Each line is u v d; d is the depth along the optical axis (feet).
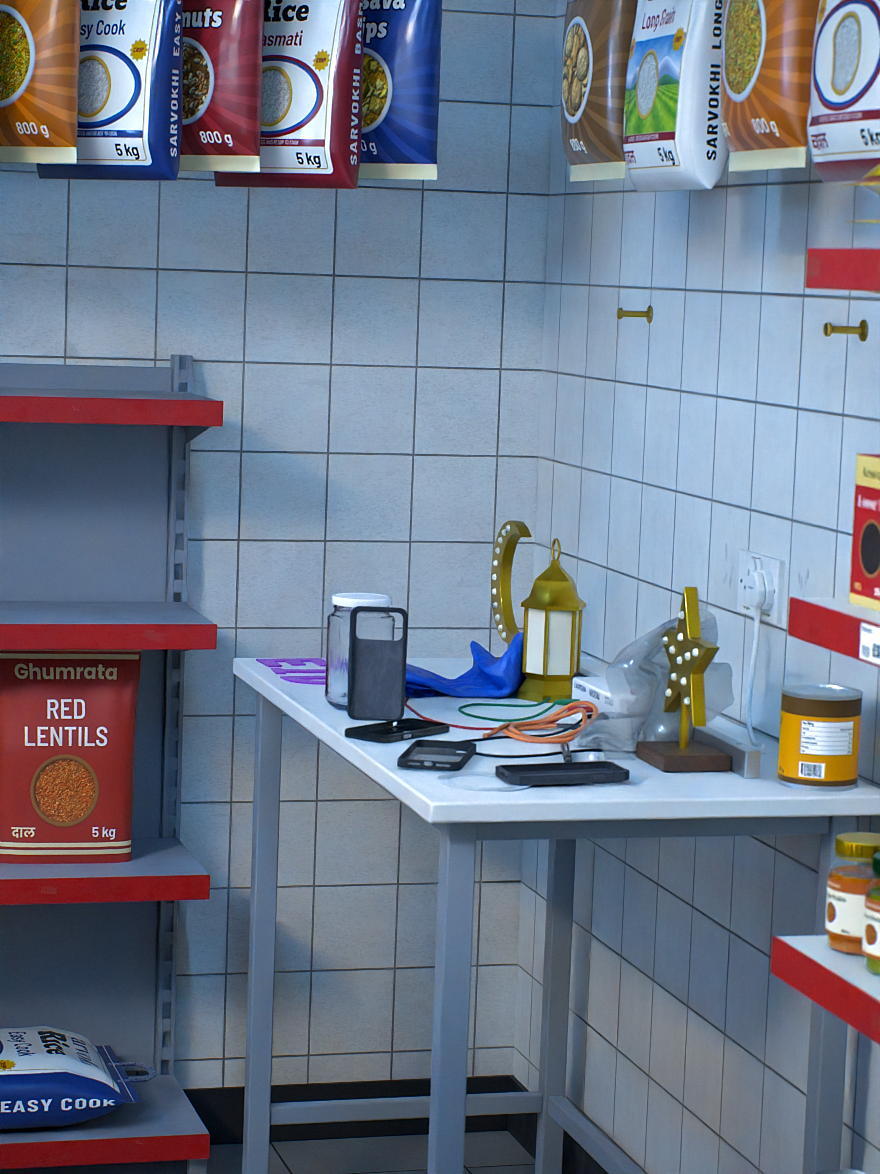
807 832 11.236
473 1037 16.201
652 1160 13.994
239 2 13.330
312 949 15.878
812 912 12.065
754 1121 12.693
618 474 14.545
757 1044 12.662
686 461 13.579
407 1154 15.790
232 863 15.693
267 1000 14.408
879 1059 11.395
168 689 15.326
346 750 11.976
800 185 12.234
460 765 11.306
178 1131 14.573
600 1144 14.086
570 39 12.838
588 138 12.668
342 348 15.508
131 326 15.183
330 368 15.503
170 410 14.154
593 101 12.583
